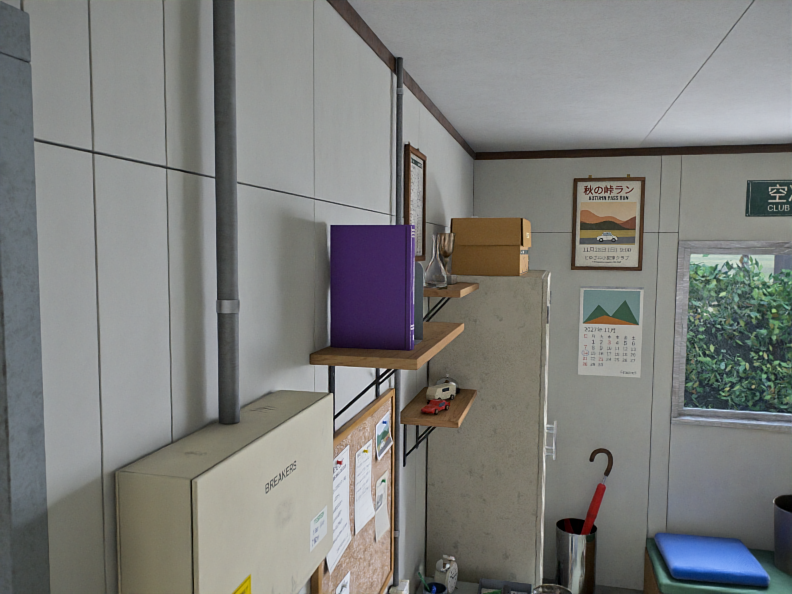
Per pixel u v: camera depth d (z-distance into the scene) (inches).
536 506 87.00
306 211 45.07
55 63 22.39
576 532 131.20
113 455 25.90
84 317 24.10
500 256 87.94
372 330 48.45
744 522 125.04
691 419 125.19
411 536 82.23
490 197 131.96
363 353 46.52
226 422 32.56
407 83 72.38
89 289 24.32
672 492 127.79
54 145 22.48
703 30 58.07
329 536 39.97
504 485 87.80
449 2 51.93
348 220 54.16
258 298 38.15
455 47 63.50
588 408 130.43
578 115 95.08
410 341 47.98
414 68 70.99
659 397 127.04
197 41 31.06
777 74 72.30
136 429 27.29
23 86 20.70
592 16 54.80
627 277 126.78
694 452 126.26
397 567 71.11
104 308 25.15
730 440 124.54
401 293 47.74
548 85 77.89
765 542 124.41
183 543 25.14
